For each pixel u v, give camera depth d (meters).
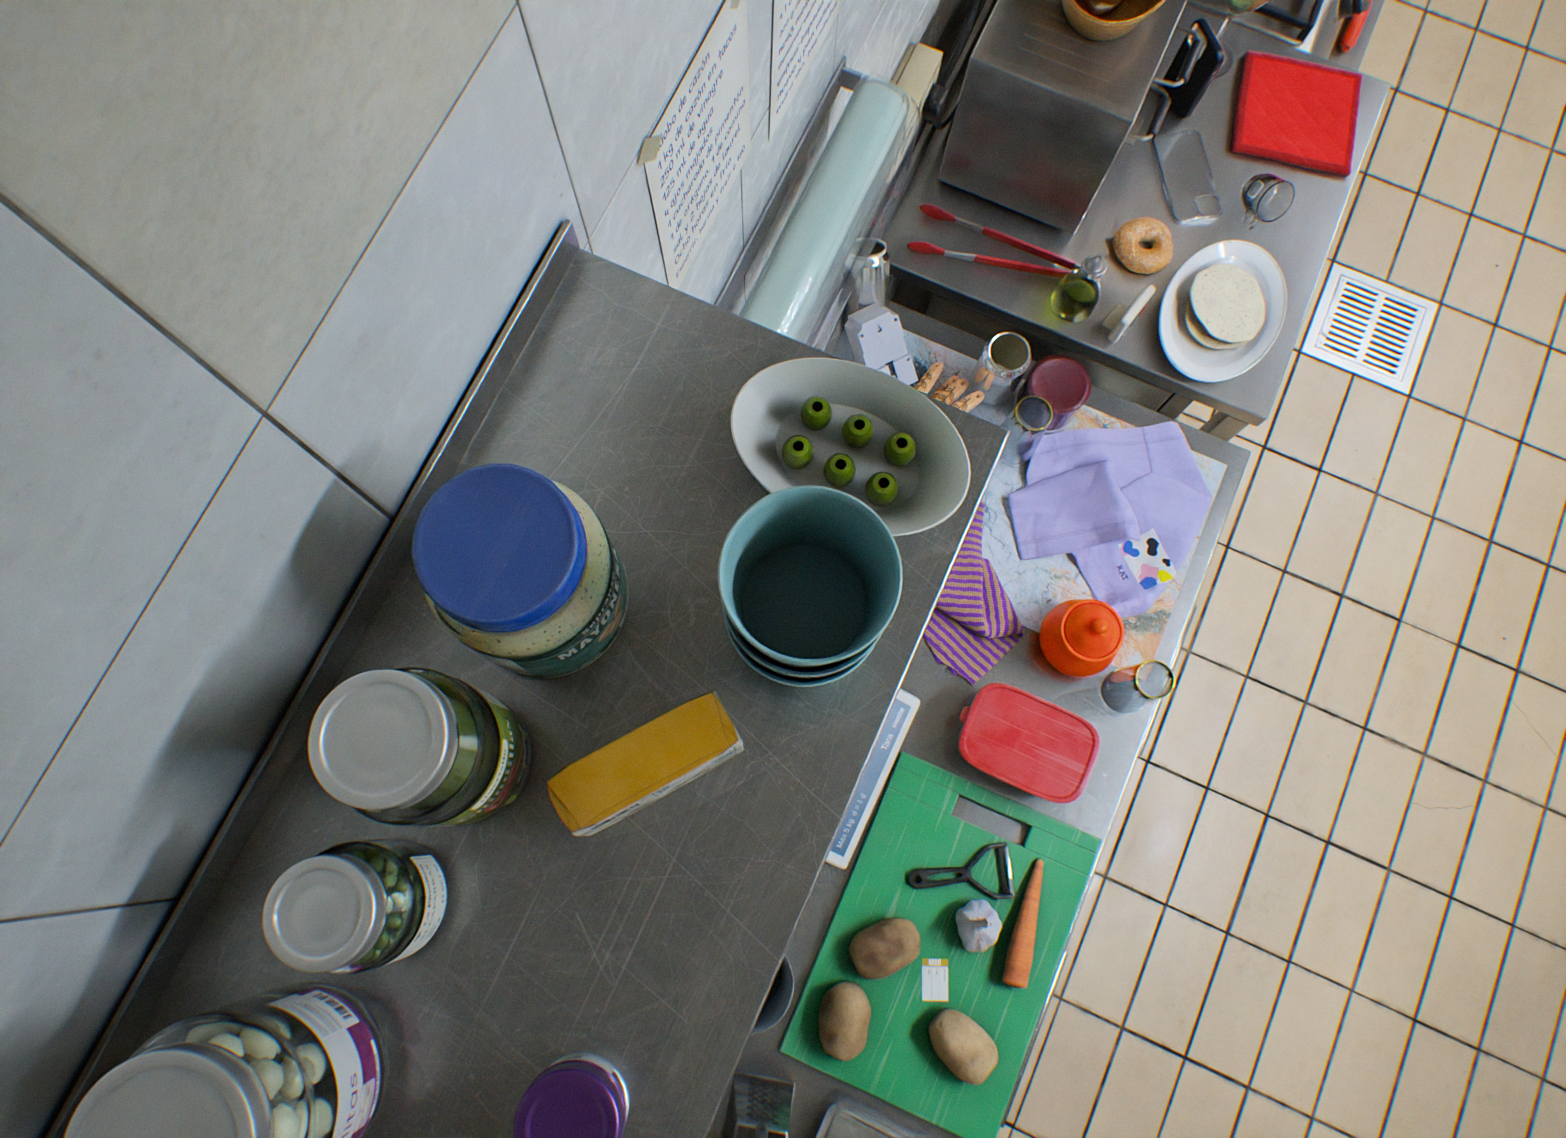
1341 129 1.734
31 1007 0.454
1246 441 2.519
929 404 0.597
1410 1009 2.227
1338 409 2.540
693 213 0.850
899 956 1.383
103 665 0.403
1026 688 1.527
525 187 0.561
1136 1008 2.223
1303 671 2.392
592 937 0.555
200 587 0.440
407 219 0.469
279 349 0.422
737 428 0.593
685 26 0.674
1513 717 2.372
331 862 0.467
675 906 0.559
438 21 0.429
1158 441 1.607
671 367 0.630
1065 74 1.420
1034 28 1.436
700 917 0.558
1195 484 1.591
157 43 0.307
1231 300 1.627
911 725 1.513
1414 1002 2.230
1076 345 1.667
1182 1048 2.206
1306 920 2.267
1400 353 2.641
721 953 0.554
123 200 0.320
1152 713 1.521
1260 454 2.513
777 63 0.894
